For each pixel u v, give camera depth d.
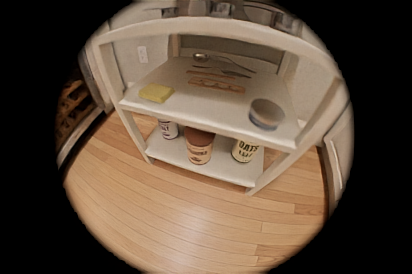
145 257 0.363
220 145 0.603
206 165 0.535
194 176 0.633
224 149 0.589
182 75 0.456
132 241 0.402
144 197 0.546
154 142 0.596
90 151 0.674
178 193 0.573
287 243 0.403
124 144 0.731
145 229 0.450
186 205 0.539
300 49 0.125
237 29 0.139
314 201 0.525
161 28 0.161
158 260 0.364
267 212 0.518
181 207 0.532
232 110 0.334
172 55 0.659
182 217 0.503
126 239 0.402
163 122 0.510
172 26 0.156
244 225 0.485
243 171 0.522
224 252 0.407
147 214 0.496
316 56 0.120
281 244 0.406
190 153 0.474
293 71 0.517
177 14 0.254
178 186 0.595
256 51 0.519
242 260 0.378
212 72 0.482
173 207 0.529
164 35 0.573
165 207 0.526
